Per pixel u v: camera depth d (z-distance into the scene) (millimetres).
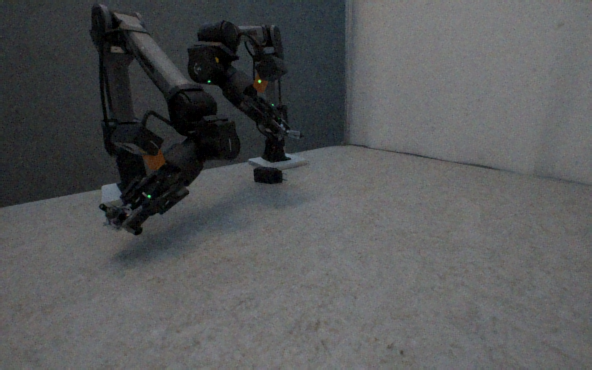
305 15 3432
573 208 548
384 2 1020
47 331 307
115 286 377
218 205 643
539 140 727
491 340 272
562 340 269
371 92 1156
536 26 689
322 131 4042
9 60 2023
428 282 357
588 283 343
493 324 290
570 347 261
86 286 380
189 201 676
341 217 554
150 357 270
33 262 443
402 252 426
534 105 719
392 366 251
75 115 2318
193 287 368
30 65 2094
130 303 344
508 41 752
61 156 2324
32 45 2076
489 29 778
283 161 963
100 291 368
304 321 305
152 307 336
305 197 669
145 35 561
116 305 342
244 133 3294
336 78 3974
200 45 594
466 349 264
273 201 653
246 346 278
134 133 409
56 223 585
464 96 860
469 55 827
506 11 743
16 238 527
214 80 585
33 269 424
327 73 3853
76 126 2339
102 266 424
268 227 525
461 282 355
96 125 2419
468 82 844
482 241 446
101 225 566
